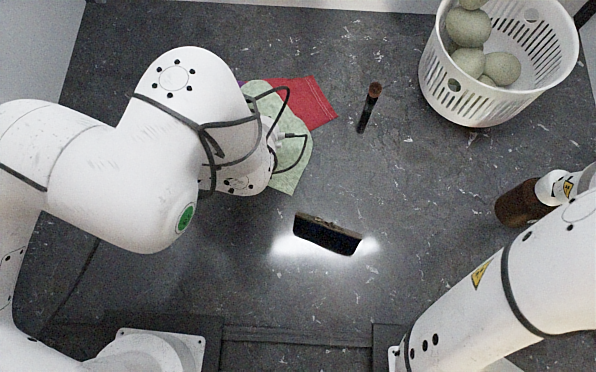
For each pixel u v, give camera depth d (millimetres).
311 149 696
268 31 787
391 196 680
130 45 769
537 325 213
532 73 701
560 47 632
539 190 561
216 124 284
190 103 277
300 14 802
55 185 268
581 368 598
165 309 612
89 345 593
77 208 269
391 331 584
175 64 284
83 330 581
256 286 626
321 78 754
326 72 758
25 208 305
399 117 730
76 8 766
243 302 618
